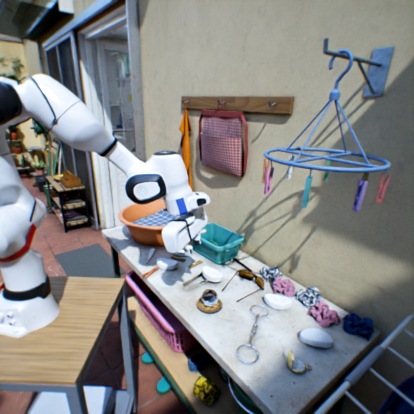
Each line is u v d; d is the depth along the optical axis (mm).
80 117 683
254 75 1110
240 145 1206
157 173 765
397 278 843
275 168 1123
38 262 840
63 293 1036
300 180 1042
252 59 1102
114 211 3386
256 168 1204
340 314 974
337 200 943
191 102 1450
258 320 926
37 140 5735
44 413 1165
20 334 840
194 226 881
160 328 1434
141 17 1693
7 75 5081
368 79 746
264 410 682
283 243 1171
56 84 672
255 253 1320
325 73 887
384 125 787
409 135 745
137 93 1858
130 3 1665
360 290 944
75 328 880
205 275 1110
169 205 809
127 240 1444
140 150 1999
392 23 725
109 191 3313
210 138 1274
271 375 747
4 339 832
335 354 816
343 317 960
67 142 708
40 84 650
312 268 1081
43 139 5540
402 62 725
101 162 3137
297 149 875
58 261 2720
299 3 907
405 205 787
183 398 1191
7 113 623
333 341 861
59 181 3415
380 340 925
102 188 3239
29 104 655
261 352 815
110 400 1253
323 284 1056
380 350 609
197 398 1171
